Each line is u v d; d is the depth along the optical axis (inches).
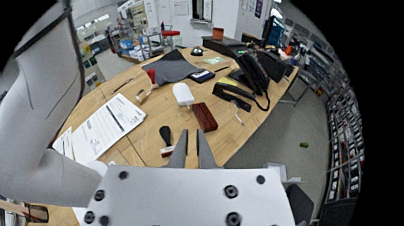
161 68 19.28
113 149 12.69
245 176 2.26
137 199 2.14
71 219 9.27
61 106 2.60
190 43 94.01
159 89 16.42
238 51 19.83
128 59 104.38
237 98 14.33
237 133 12.29
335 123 36.77
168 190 2.26
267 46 17.91
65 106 2.80
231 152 11.43
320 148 44.07
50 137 2.85
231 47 19.54
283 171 40.96
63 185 3.82
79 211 6.65
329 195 22.76
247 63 12.82
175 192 2.21
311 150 45.08
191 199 2.06
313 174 38.59
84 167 6.10
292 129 53.10
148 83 17.48
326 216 9.34
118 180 2.53
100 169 8.00
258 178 2.08
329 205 10.09
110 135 13.21
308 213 16.08
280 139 51.05
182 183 2.35
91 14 78.55
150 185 2.38
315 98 70.37
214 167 3.41
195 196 2.10
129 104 15.22
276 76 15.78
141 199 2.14
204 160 3.82
